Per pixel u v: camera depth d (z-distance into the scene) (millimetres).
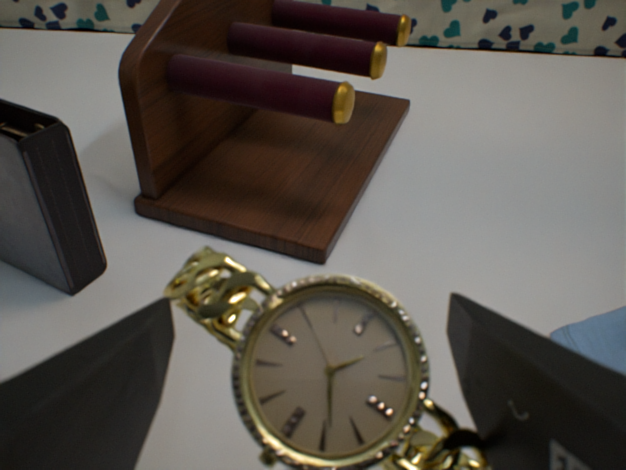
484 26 659
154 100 316
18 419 63
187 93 327
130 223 349
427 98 536
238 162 390
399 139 461
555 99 547
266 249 333
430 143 457
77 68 567
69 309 285
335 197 357
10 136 248
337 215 341
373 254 333
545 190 402
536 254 339
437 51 657
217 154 399
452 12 646
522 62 636
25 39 637
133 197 373
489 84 574
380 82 566
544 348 82
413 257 332
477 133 476
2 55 591
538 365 76
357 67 358
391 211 372
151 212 348
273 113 461
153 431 229
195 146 376
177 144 352
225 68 311
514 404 83
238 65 312
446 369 262
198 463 219
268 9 433
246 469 217
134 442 91
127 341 87
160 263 318
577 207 385
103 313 284
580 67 630
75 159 263
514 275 321
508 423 85
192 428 231
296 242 318
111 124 463
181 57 320
